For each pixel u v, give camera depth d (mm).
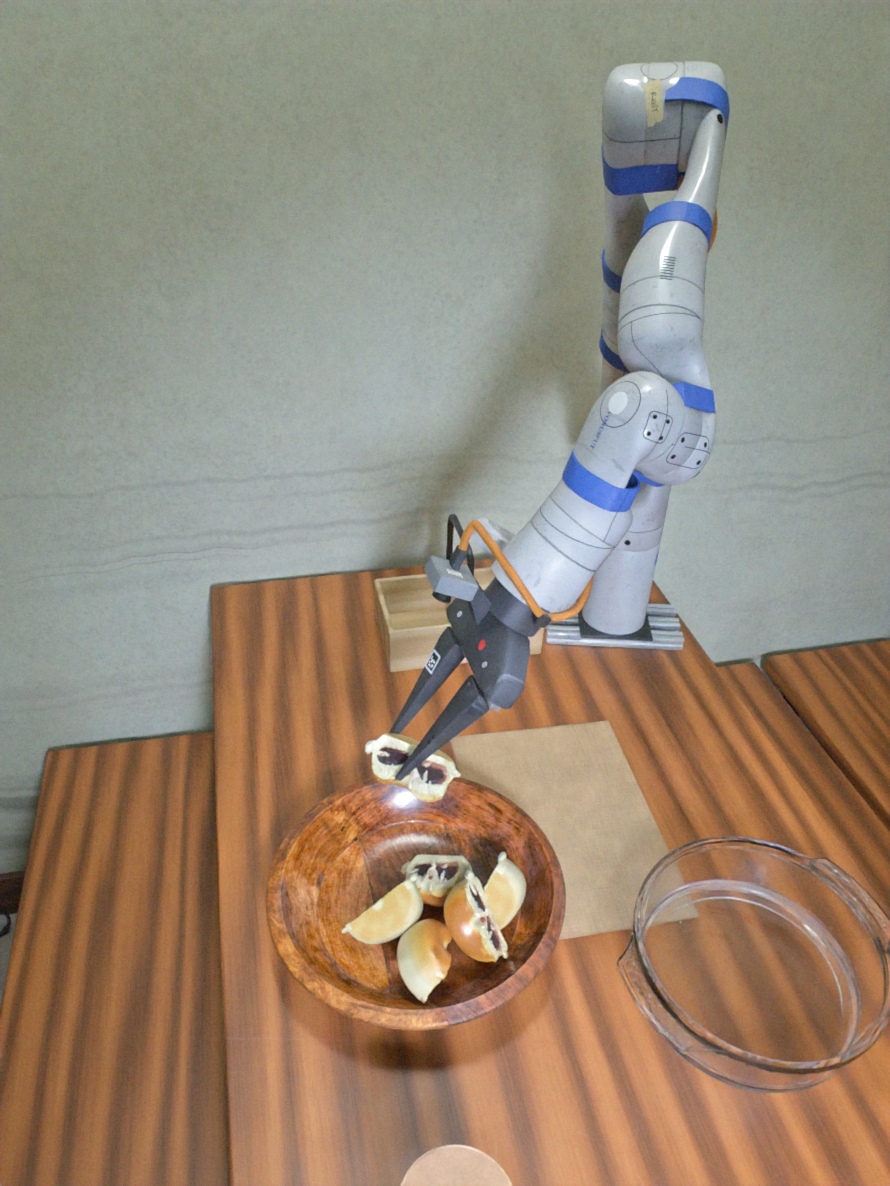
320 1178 699
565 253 1222
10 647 1389
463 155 1118
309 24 998
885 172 1253
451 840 959
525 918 867
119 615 1401
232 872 941
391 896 840
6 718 1467
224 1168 962
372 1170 705
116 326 1145
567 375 1332
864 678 1686
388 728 1128
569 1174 706
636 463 667
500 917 841
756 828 1009
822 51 1136
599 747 1104
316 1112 742
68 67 969
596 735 1121
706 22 1087
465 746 1100
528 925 856
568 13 1049
